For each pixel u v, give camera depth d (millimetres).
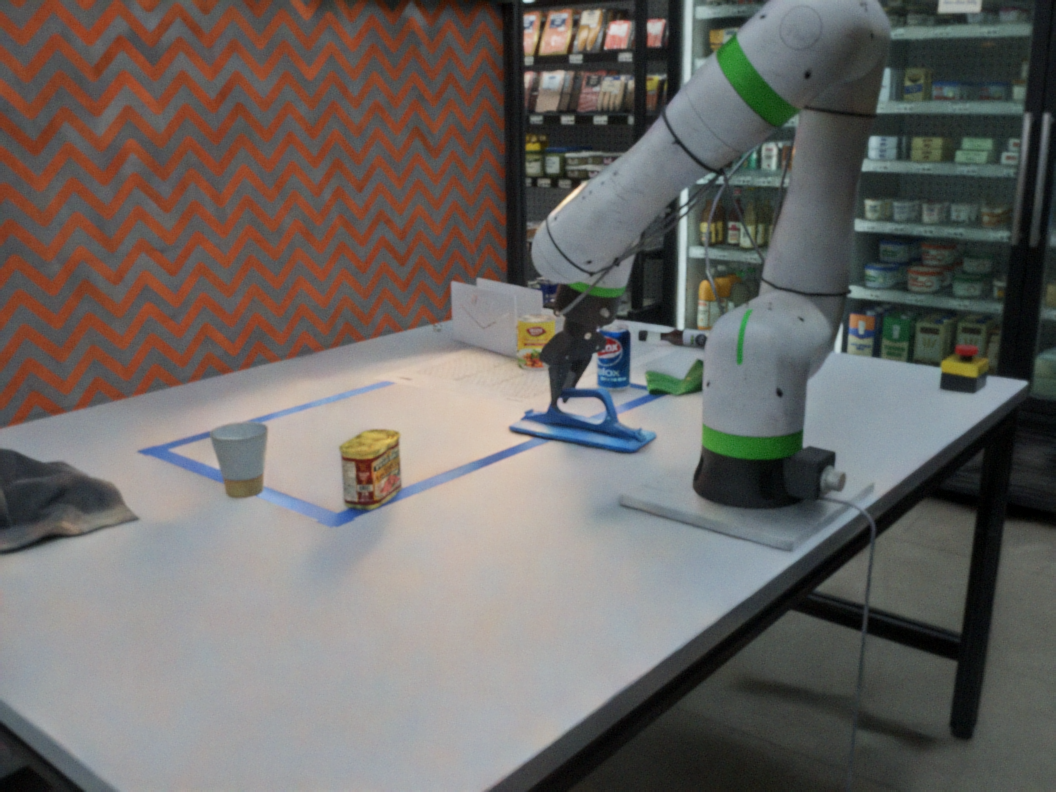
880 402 1857
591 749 976
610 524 1341
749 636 1190
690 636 1059
